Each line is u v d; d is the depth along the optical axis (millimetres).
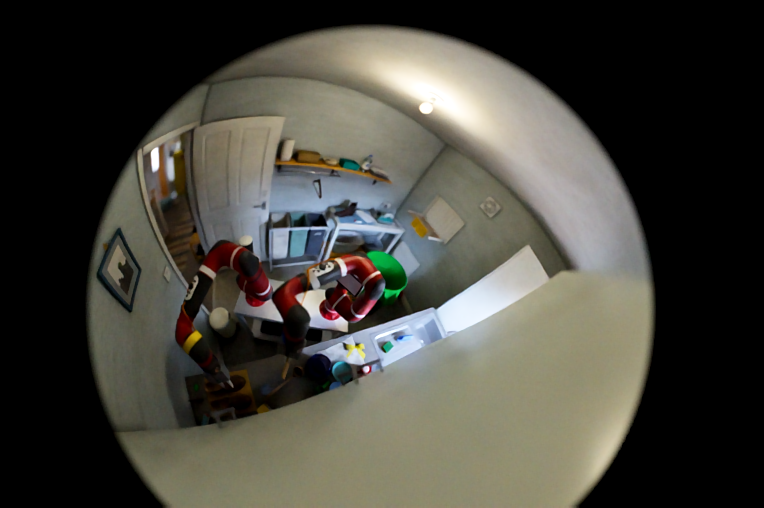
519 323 163
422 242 2323
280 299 531
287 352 640
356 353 1213
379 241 2921
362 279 756
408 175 1871
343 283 1065
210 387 623
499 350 128
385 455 62
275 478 51
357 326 2365
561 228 490
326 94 546
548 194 375
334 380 1053
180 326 351
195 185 614
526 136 160
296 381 942
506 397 57
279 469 62
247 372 815
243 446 106
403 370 338
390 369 465
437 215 1973
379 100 722
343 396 307
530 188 549
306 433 132
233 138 505
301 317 512
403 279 2132
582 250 338
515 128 168
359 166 1397
